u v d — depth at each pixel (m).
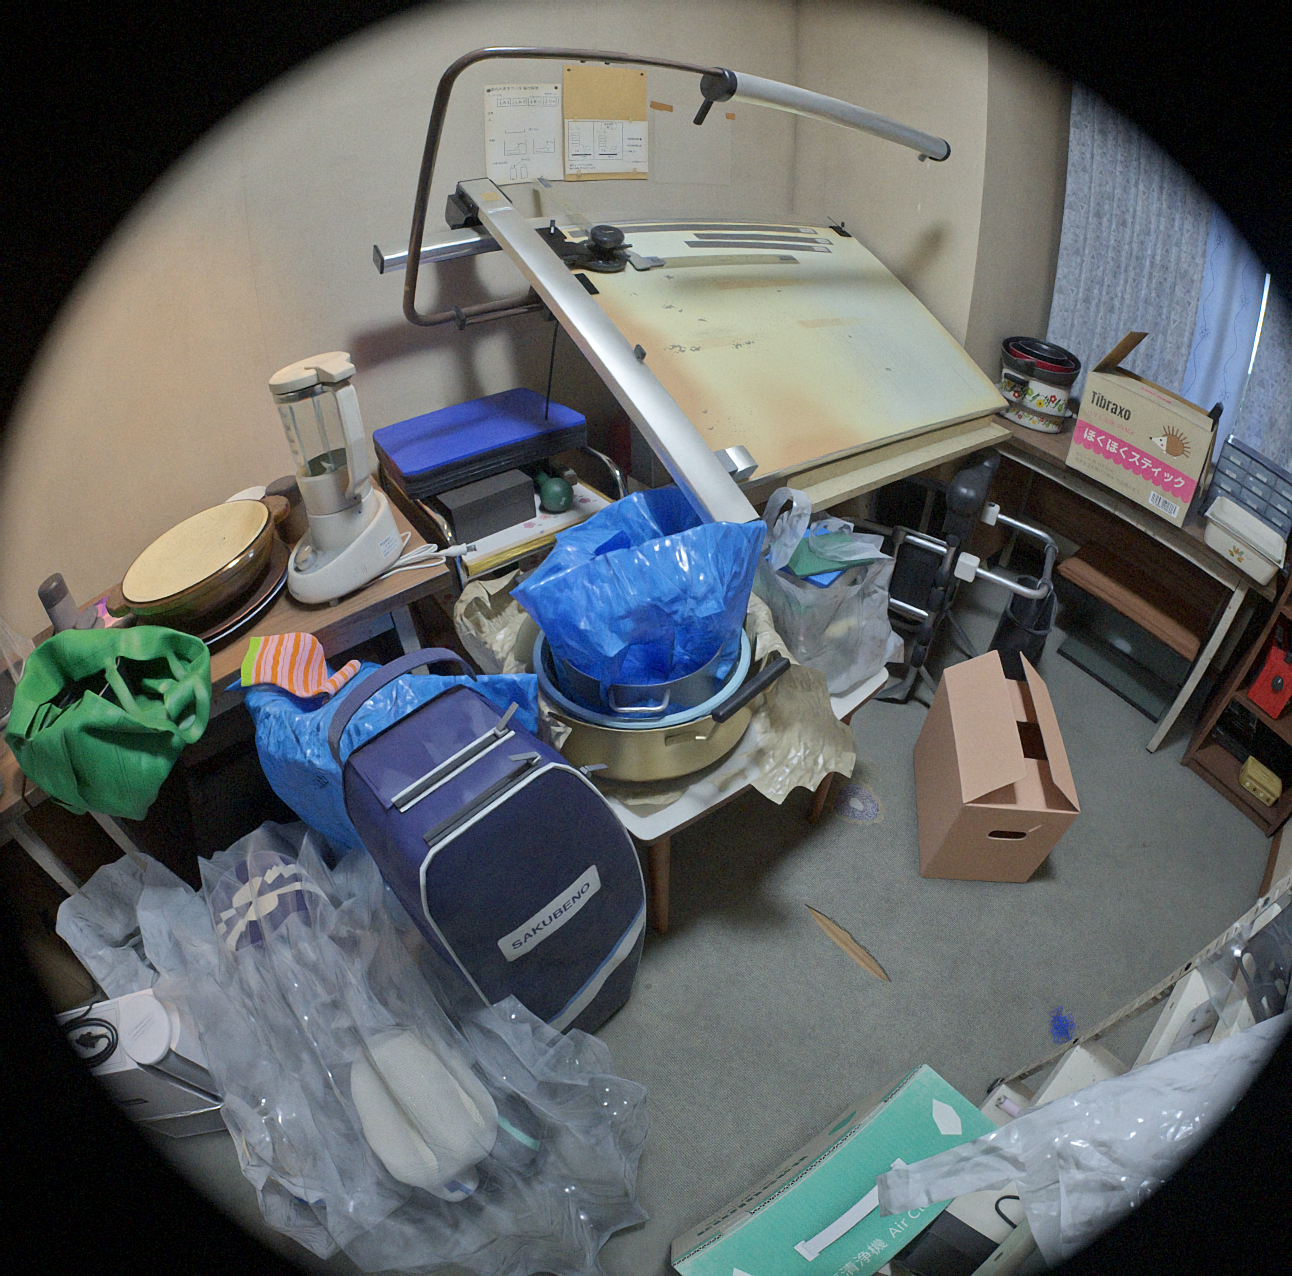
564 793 0.690
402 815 0.598
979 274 1.416
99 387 0.831
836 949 1.246
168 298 0.844
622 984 1.063
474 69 0.924
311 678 0.898
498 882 0.655
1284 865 1.098
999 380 1.802
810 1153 0.729
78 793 0.610
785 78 1.364
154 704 0.757
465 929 0.644
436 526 1.252
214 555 0.950
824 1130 0.906
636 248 1.197
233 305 0.970
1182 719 1.716
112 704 0.617
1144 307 1.425
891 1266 0.499
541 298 1.052
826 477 1.173
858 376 1.267
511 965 0.745
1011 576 2.321
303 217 0.951
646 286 1.148
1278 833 1.270
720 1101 1.002
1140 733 1.679
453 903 0.610
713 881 1.382
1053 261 1.635
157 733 0.707
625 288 1.125
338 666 1.581
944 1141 0.606
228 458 1.171
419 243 0.761
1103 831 1.419
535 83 1.035
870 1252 0.495
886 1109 0.655
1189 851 1.328
